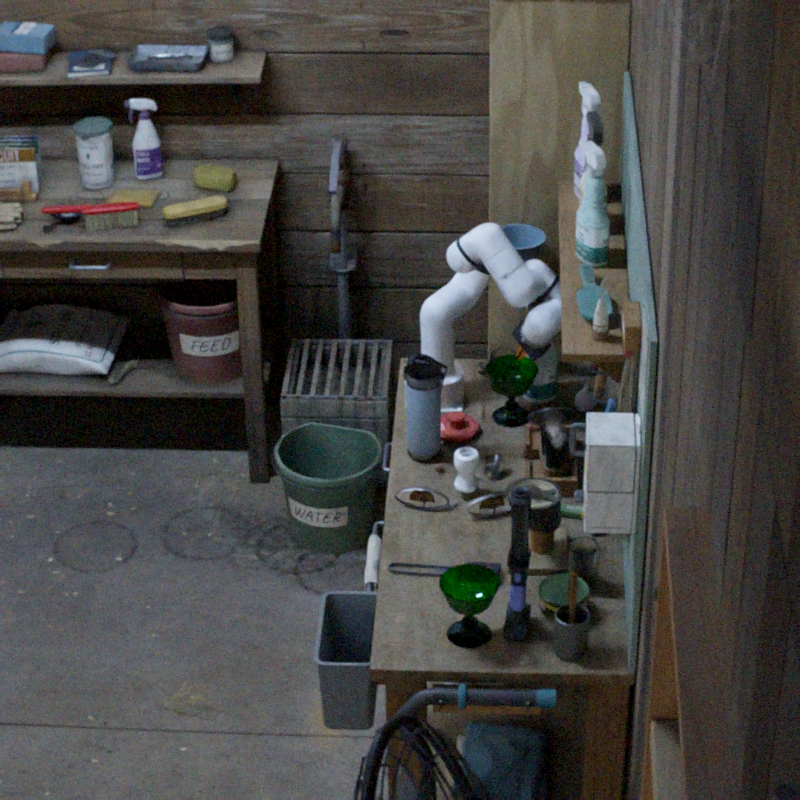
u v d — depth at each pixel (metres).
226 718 5.447
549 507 4.439
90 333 6.331
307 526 5.977
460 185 6.250
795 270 1.949
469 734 4.851
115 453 6.466
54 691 5.539
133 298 6.536
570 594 4.257
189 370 6.214
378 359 6.374
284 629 5.749
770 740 2.062
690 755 2.389
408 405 4.800
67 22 6.002
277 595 5.873
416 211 6.309
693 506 3.021
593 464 3.991
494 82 4.869
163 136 6.204
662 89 3.755
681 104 3.305
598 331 4.300
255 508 6.217
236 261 5.888
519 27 4.784
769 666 2.089
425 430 4.814
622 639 4.328
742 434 2.393
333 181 5.942
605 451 3.972
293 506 5.963
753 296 2.298
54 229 5.887
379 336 6.569
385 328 6.551
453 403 5.046
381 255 6.402
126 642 5.708
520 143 4.957
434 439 4.839
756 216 2.268
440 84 6.062
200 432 6.555
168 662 5.637
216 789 5.224
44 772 5.276
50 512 6.213
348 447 6.076
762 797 2.108
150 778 5.258
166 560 6.013
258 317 5.992
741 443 2.402
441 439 4.946
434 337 4.952
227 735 5.392
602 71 4.836
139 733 5.400
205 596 5.873
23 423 6.613
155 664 5.630
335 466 6.124
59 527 6.150
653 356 3.800
